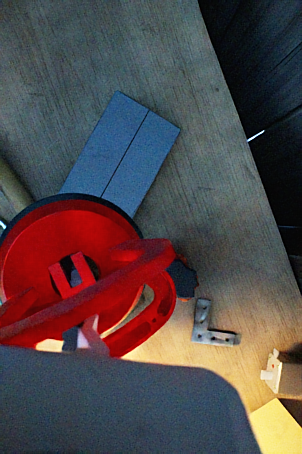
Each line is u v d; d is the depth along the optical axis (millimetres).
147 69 367
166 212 377
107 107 330
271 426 367
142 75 367
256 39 428
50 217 187
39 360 97
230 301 390
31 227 185
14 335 122
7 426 73
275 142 482
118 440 72
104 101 363
